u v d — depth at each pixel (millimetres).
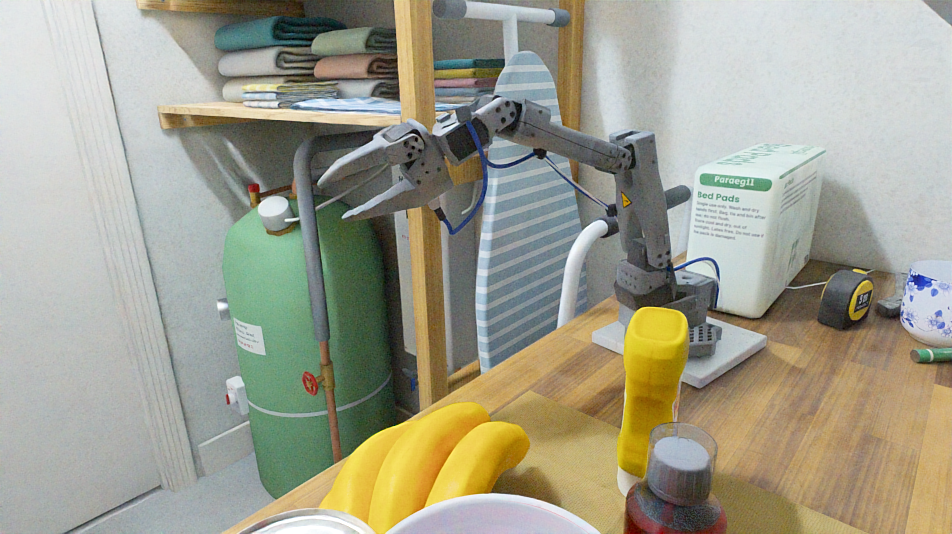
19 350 1425
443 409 415
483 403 574
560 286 1133
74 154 1431
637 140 536
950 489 441
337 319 1496
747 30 949
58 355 1492
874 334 697
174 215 1591
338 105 1130
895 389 579
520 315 1042
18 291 1399
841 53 871
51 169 1401
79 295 1501
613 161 522
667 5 1024
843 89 881
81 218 1470
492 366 998
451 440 394
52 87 1370
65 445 1546
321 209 1511
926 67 809
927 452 484
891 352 653
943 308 635
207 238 1675
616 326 704
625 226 611
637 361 382
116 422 1635
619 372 625
